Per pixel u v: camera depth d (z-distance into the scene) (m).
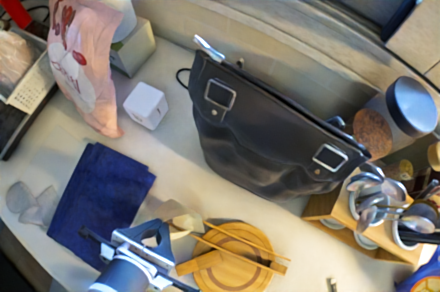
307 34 0.336
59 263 0.399
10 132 0.439
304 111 0.251
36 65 0.397
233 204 0.447
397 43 0.260
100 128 0.429
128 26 0.431
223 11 0.383
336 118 0.283
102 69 0.329
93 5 0.289
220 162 0.375
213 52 0.243
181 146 0.480
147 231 0.318
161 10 0.475
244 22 0.381
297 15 0.316
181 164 0.469
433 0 0.177
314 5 0.312
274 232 0.431
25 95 0.412
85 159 0.460
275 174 0.321
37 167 0.459
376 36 0.288
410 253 0.294
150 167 0.466
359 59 0.312
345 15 0.297
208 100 0.271
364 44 0.285
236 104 0.271
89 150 0.466
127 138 0.484
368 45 0.282
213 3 0.378
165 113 0.497
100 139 0.482
